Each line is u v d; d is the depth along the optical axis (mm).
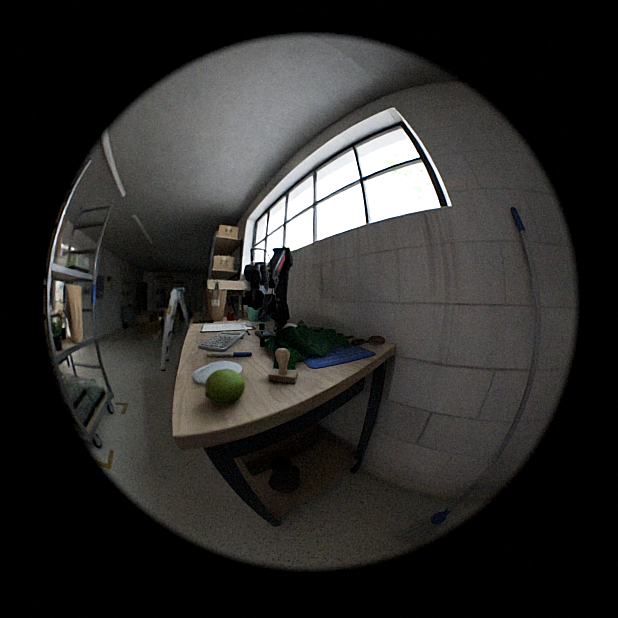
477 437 174
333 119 625
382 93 270
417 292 459
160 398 857
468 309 318
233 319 1058
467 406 262
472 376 278
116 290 2167
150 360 1497
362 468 532
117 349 1270
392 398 503
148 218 1402
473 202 248
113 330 1984
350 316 683
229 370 203
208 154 813
